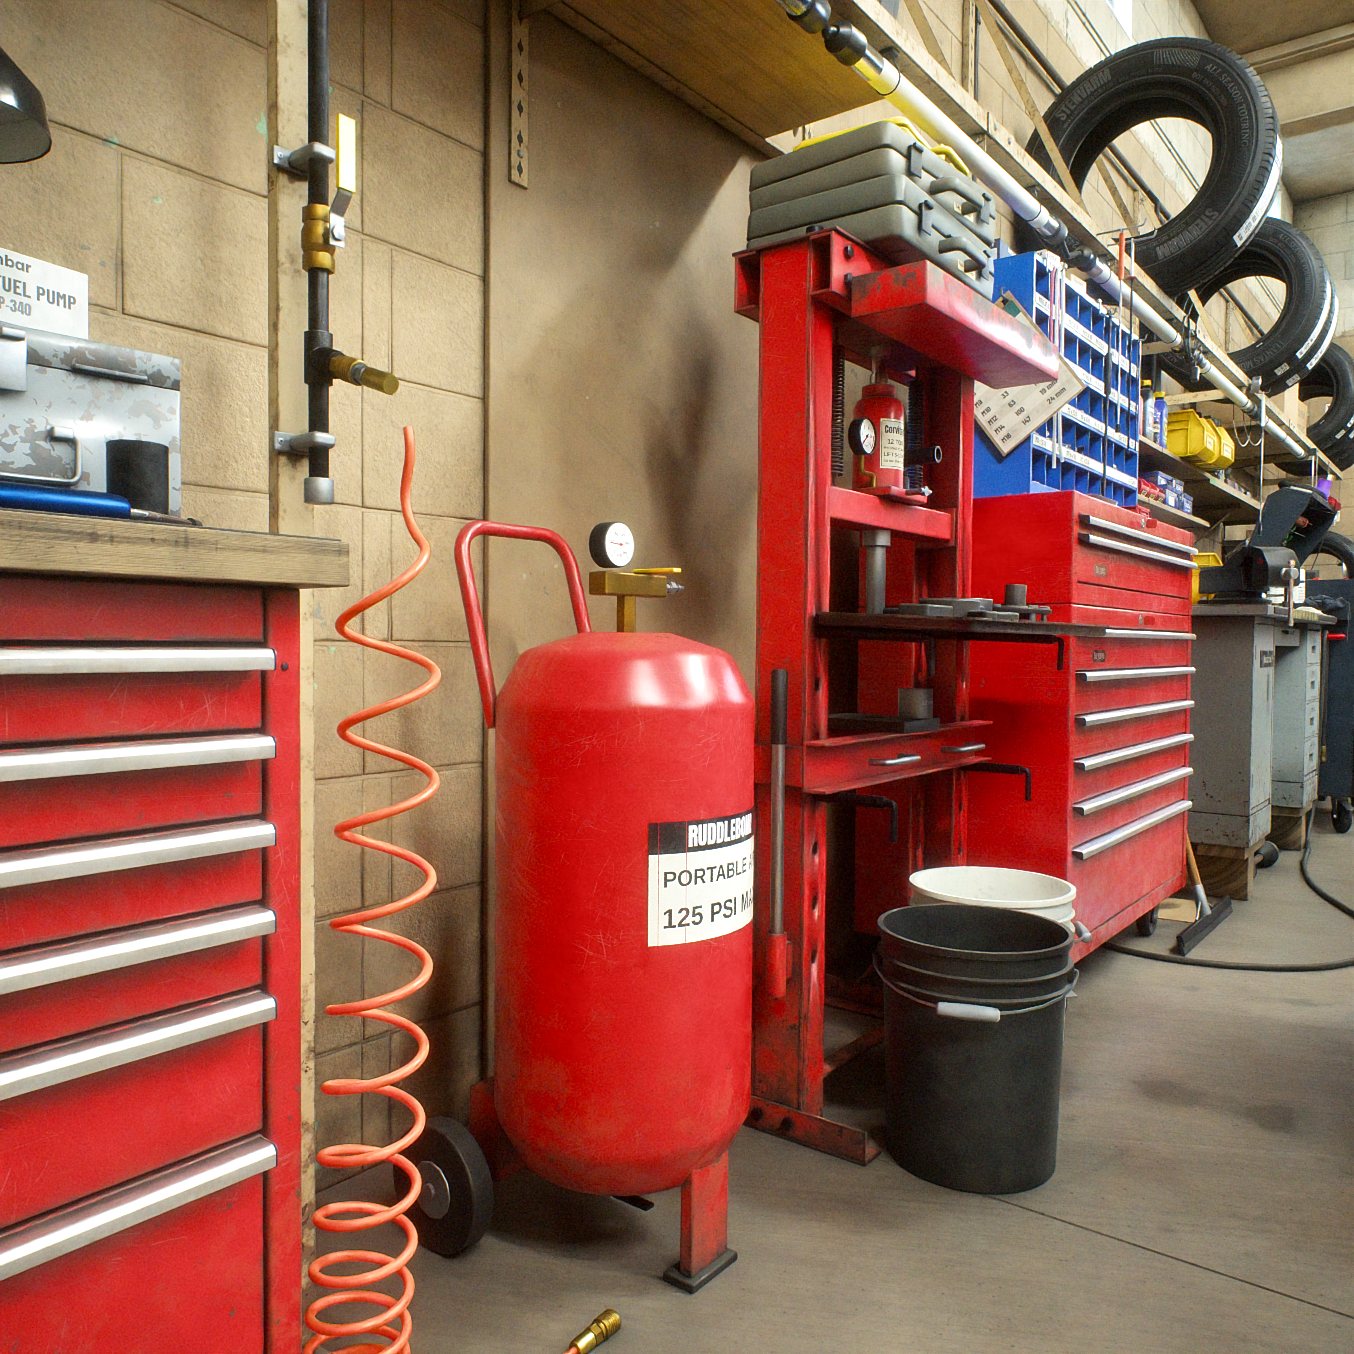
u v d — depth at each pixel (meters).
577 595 1.656
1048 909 1.910
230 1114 0.856
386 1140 1.685
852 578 2.786
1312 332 4.449
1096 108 3.453
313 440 1.111
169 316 1.383
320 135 1.108
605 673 1.312
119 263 1.335
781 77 2.080
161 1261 0.814
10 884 0.704
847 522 1.885
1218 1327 1.295
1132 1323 1.302
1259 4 5.454
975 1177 1.604
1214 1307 1.335
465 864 1.798
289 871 0.888
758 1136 1.787
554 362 1.911
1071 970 1.664
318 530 1.562
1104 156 4.387
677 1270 1.383
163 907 0.809
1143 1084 2.013
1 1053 0.736
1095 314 2.825
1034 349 1.997
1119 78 3.395
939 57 2.343
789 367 1.749
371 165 1.618
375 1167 1.671
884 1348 1.252
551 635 1.923
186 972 0.824
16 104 0.801
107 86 1.315
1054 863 2.279
